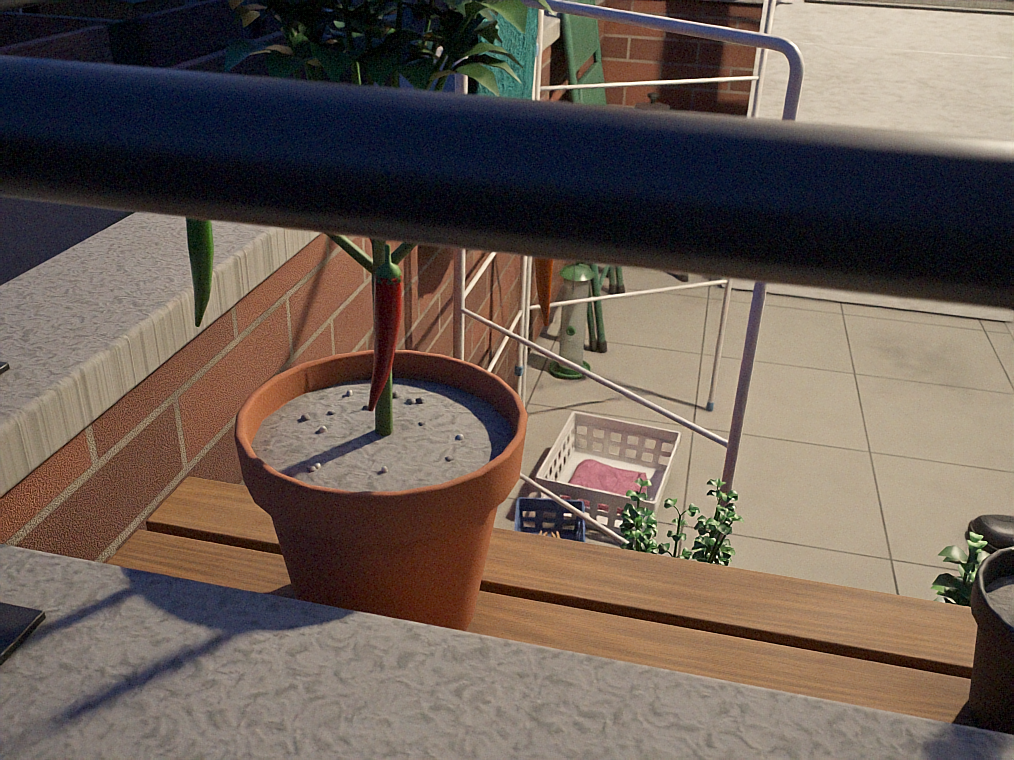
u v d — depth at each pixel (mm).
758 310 1036
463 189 246
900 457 2182
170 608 448
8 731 383
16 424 595
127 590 458
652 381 2467
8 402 609
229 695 403
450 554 511
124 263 821
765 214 232
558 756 381
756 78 1967
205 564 622
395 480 495
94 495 719
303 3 389
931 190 224
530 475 2068
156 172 264
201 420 864
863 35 2610
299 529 481
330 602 522
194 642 429
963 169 224
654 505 1824
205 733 385
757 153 233
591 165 239
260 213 267
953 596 733
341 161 251
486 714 398
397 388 582
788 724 399
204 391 863
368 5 387
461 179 246
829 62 2659
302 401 567
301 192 258
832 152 231
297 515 476
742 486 2058
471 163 244
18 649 422
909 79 2630
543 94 2269
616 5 3107
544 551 646
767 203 232
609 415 2306
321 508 467
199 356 845
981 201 222
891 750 389
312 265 1063
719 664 559
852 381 2504
